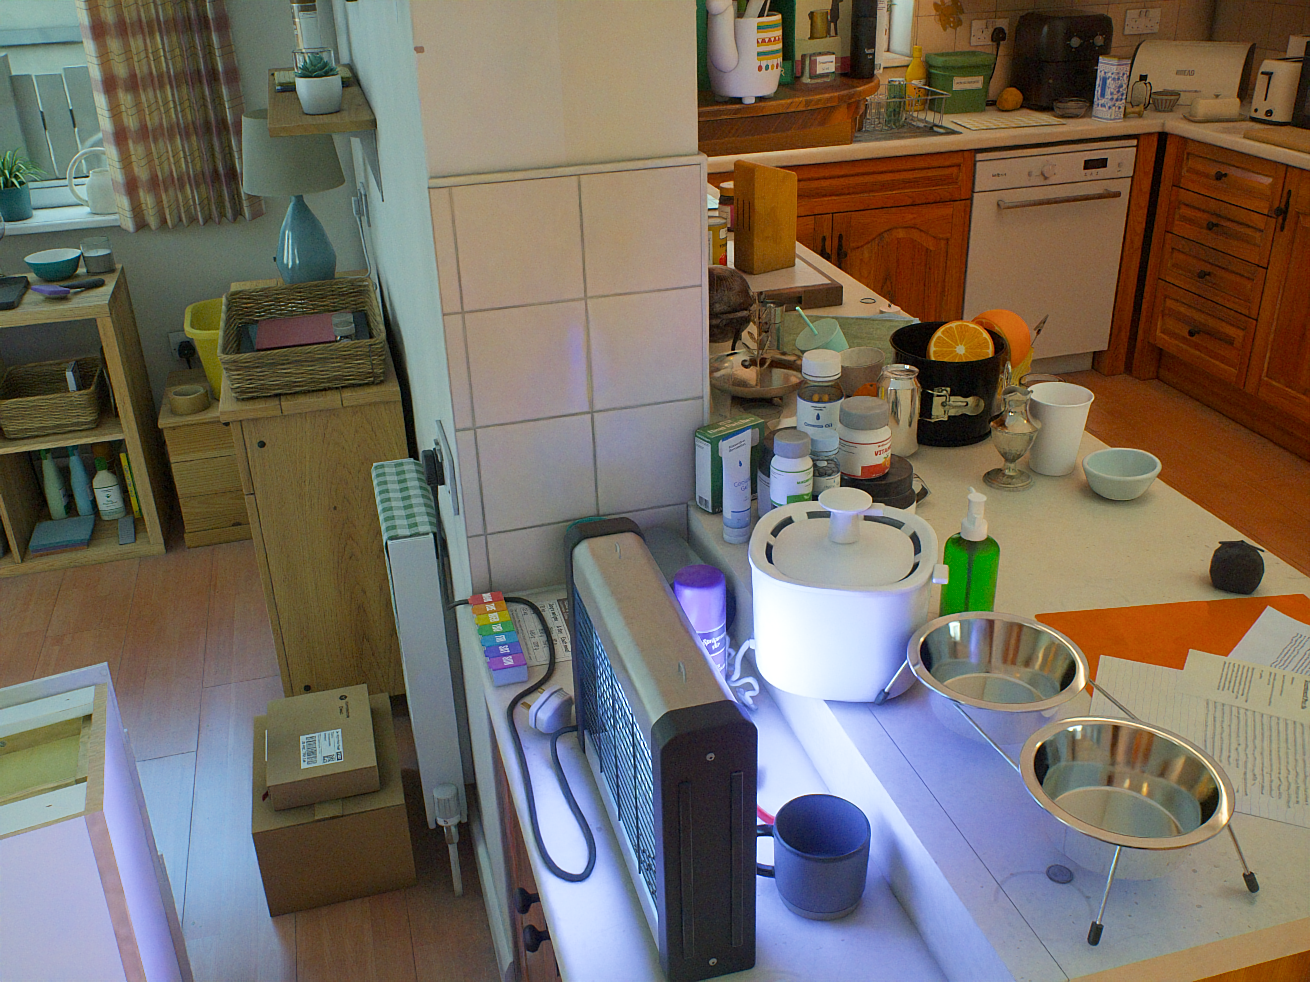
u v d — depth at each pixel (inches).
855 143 154.60
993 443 67.37
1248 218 151.23
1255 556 56.13
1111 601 56.82
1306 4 167.24
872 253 160.10
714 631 51.92
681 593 51.27
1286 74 152.98
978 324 74.94
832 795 46.54
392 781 90.39
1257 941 39.37
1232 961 39.47
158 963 52.80
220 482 138.16
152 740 108.67
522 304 59.86
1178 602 56.45
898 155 154.48
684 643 42.46
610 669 45.08
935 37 174.22
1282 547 132.56
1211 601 56.48
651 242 60.22
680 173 59.13
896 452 70.99
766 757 53.63
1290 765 46.09
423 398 82.67
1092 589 57.81
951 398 70.76
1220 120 159.36
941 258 163.24
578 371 62.08
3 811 45.84
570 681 59.22
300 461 97.08
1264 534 135.23
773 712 56.50
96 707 60.04
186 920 89.42
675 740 37.98
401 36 58.32
